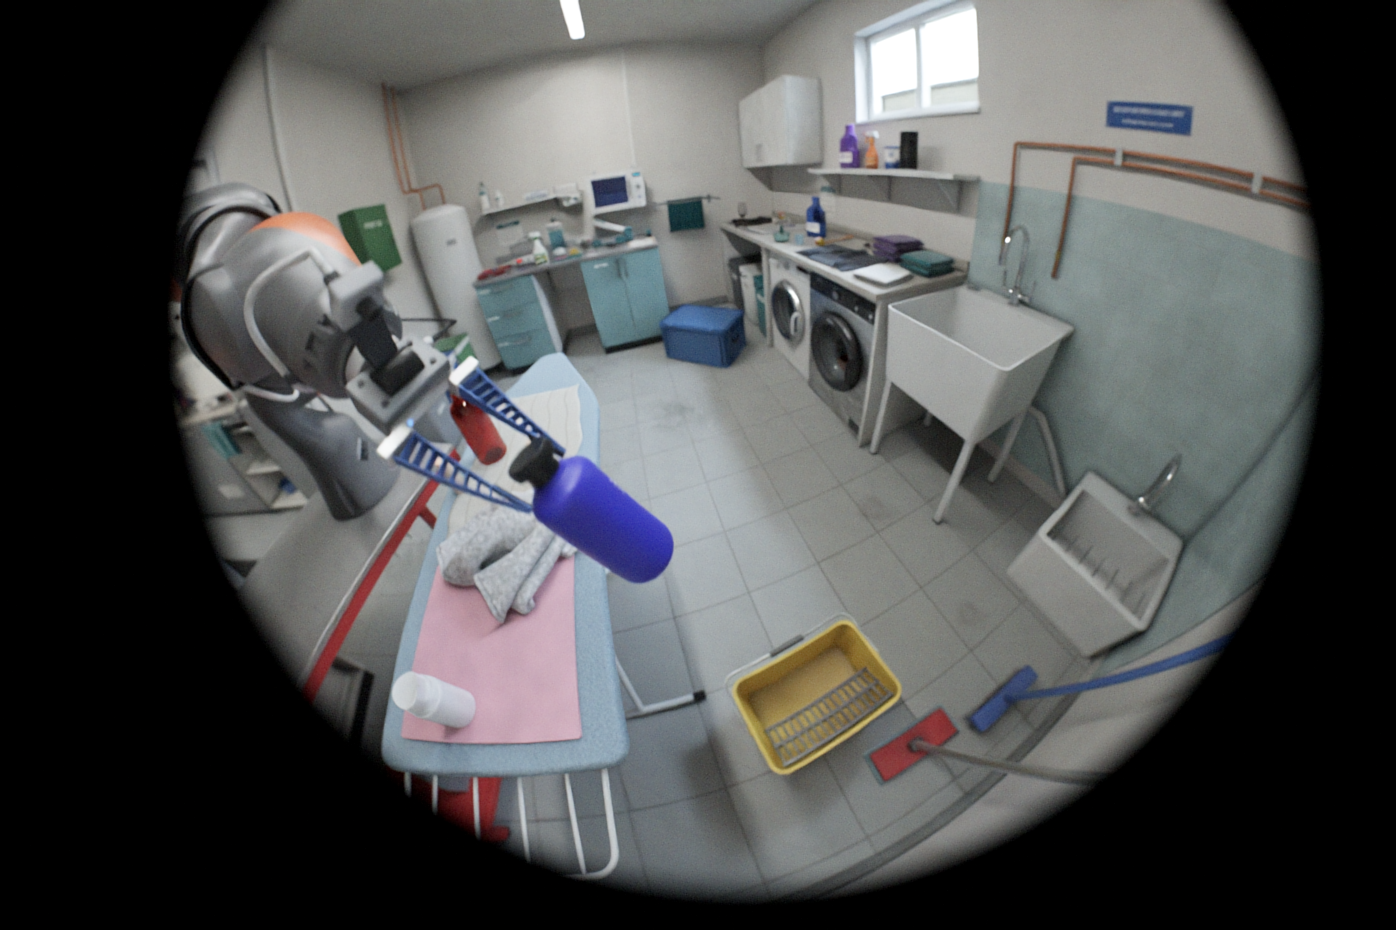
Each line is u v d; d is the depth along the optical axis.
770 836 0.334
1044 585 0.754
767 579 1.115
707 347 2.505
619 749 0.205
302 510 0.403
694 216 3.070
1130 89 0.568
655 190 2.963
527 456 0.196
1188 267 0.556
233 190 0.153
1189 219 0.525
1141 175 0.638
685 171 2.989
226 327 0.082
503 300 2.272
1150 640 0.342
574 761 0.182
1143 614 0.435
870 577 1.068
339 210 1.204
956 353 0.992
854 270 1.579
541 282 2.528
